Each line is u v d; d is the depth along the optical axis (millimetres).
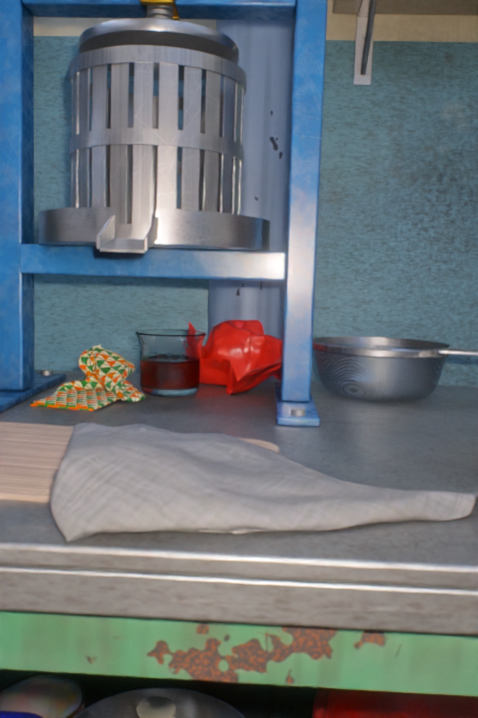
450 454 543
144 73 613
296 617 334
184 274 688
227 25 906
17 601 341
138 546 339
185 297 1051
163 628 354
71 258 691
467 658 348
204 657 355
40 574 338
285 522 358
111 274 692
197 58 620
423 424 655
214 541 349
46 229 646
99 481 358
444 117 1002
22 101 690
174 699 891
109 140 625
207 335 1056
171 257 686
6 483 425
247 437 579
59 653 359
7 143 692
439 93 999
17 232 701
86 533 342
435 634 347
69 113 1028
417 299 1034
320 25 664
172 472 373
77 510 343
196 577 336
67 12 697
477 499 412
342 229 1028
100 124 631
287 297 695
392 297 1035
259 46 892
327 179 1020
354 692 673
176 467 379
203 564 334
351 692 669
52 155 1037
